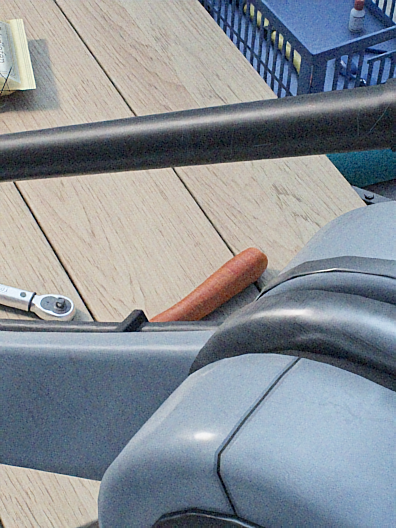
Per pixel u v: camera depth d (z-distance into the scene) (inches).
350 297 9.71
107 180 47.03
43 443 15.01
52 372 13.83
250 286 43.84
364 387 9.08
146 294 43.40
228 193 46.84
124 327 14.00
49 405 14.34
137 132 13.80
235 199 46.64
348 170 92.64
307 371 9.29
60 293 43.27
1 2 53.96
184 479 9.20
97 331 14.51
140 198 46.47
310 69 91.35
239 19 98.56
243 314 10.40
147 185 46.94
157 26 53.30
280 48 104.87
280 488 8.57
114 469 9.87
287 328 9.82
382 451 8.69
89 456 14.52
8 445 15.61
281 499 8.59
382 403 8.97
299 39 91.37
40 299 42.36
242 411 9.13
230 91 50.70
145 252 44.70
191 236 45.31
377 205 10.89
